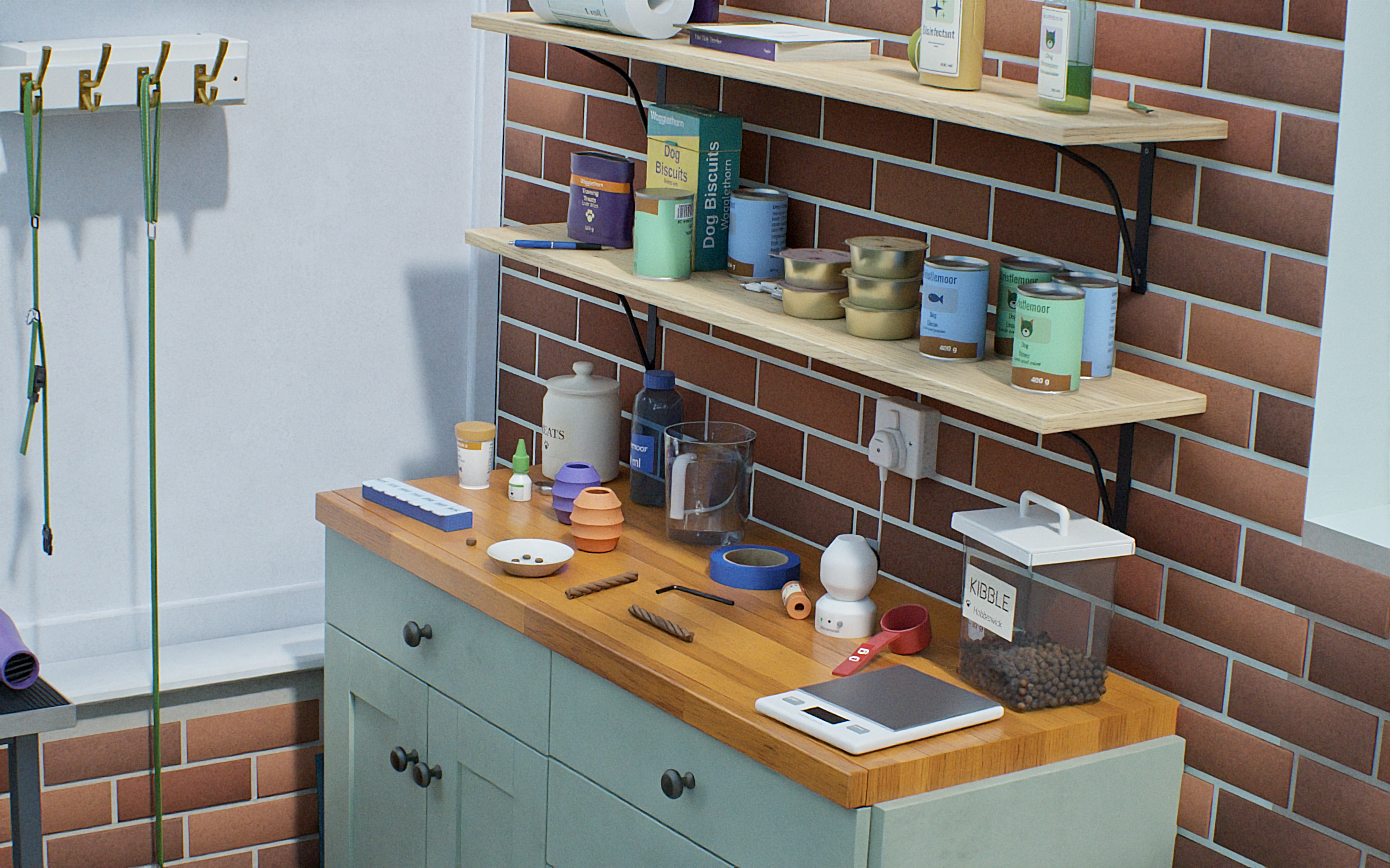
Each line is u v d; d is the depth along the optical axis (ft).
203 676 12.593
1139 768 9.642
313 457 13.248
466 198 13.408
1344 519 9.192
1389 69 8.928
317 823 13.224
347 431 13.324
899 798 9.083
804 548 11.526
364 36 12.882
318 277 13.041
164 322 12.629
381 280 13.241
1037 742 9.396
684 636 10.210
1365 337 9.147
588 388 12.305
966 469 10.649
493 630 10.933
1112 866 9.682
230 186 12.664
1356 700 9.040
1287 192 9.056
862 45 10.580
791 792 9.302
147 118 11.699
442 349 13.527
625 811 10.227
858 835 9.021
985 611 9.673
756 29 10.804
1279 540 9.266
